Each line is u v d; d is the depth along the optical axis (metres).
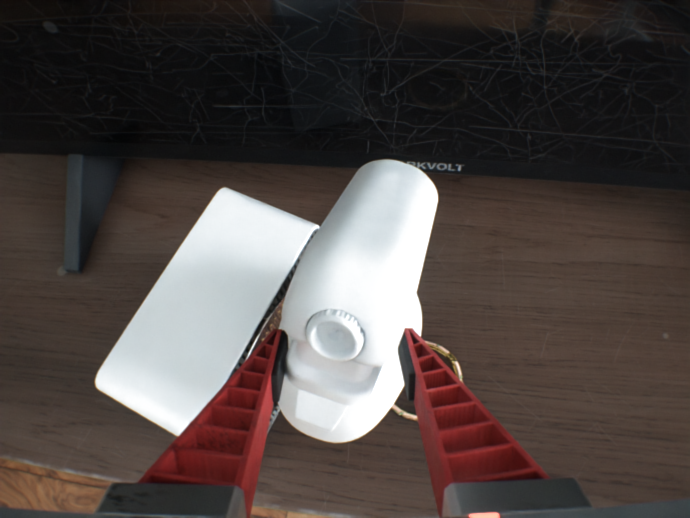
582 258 0.482
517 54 0.335
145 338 0.307
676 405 0.412
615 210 0.503
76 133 0.470
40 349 0.479
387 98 0.387
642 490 0.384
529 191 0.521
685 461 0.390
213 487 0.104
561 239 0.493
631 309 0.455
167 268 0.326
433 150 0.433
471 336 0.456
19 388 0.462
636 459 0.395
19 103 0.439
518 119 0.388
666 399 0.415
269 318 0.321
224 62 0.374
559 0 0.296
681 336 0.439
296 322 0.127
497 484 0.103
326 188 0.541
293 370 0.164
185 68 0.384
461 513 0.096
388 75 0.367
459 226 0.508
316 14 0.329
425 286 0.481
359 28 0.334
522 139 0.406
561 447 0.406
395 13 0.321
